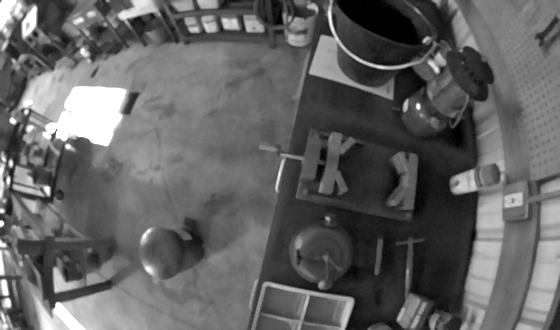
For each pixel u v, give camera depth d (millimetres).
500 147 483
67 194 1599
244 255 1456
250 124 1636
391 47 420
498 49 396
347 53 552
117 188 1583
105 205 1558
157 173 1592
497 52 407
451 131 622
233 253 1460
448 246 550
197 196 1545
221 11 1389
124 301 1386
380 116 639
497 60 419
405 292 532
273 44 1730
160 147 1634
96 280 1421
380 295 536
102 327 1317
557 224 186
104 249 1481
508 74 375
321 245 467
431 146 615
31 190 1646
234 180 1558
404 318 479
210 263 1450
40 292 631
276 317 513
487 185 417
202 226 1503
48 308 619
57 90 1954
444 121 520
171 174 1585
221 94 1700
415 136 620
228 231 1491
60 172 1656
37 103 1987
